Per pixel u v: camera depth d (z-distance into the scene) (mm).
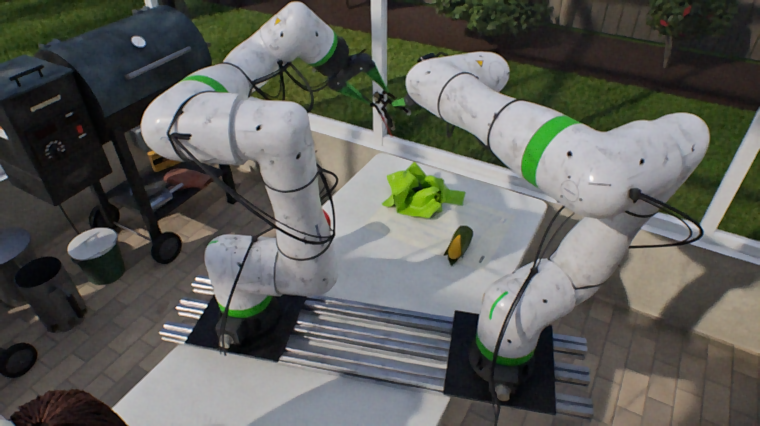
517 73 4296
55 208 2684
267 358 1217
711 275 2039
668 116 826
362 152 2630
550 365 1193
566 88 4067
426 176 1810
